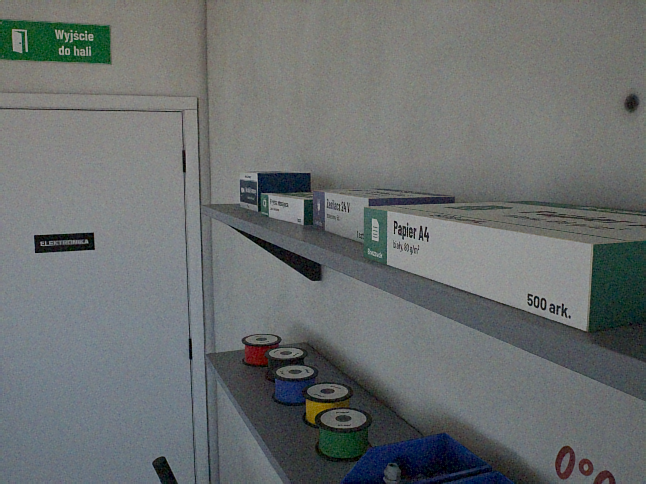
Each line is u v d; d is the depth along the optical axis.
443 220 0.480
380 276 0.557
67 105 2.301
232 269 2.241
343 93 1.233
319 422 0.932
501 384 0.805
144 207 2.466
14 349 2.344
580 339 0.335
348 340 1.275
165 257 2.521
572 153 0.667
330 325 1.365
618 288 0.351
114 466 2.543
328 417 0.949
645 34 0.570
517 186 0.756
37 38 2.244
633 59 0.585
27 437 2.400
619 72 0.602
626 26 0.590
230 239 2.246
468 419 0.880
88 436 2.489
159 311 2.538
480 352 0.846
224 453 2.573
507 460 0.800
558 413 0.707
